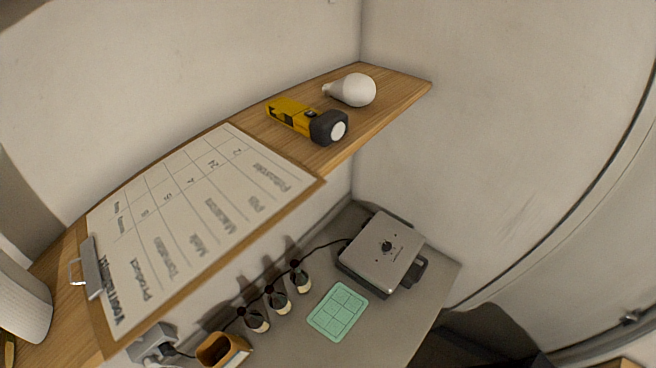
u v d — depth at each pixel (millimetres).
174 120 301
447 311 1002
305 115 326
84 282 138
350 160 859
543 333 701
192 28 250
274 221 220
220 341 518
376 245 725
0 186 83
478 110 464
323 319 651
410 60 510
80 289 140
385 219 799
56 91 134
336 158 297
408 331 610
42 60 100
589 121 271
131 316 134
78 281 133
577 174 338
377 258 691
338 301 696
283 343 592
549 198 421
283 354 566
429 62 481
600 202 297
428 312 650
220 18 274
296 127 333
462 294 860
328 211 915
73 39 125
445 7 374
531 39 290
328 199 864
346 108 389
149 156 289
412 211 808
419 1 401
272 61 395
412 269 723
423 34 448
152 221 212
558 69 279
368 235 754
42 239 155
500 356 1036
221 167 275
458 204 651
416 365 1120
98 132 207
